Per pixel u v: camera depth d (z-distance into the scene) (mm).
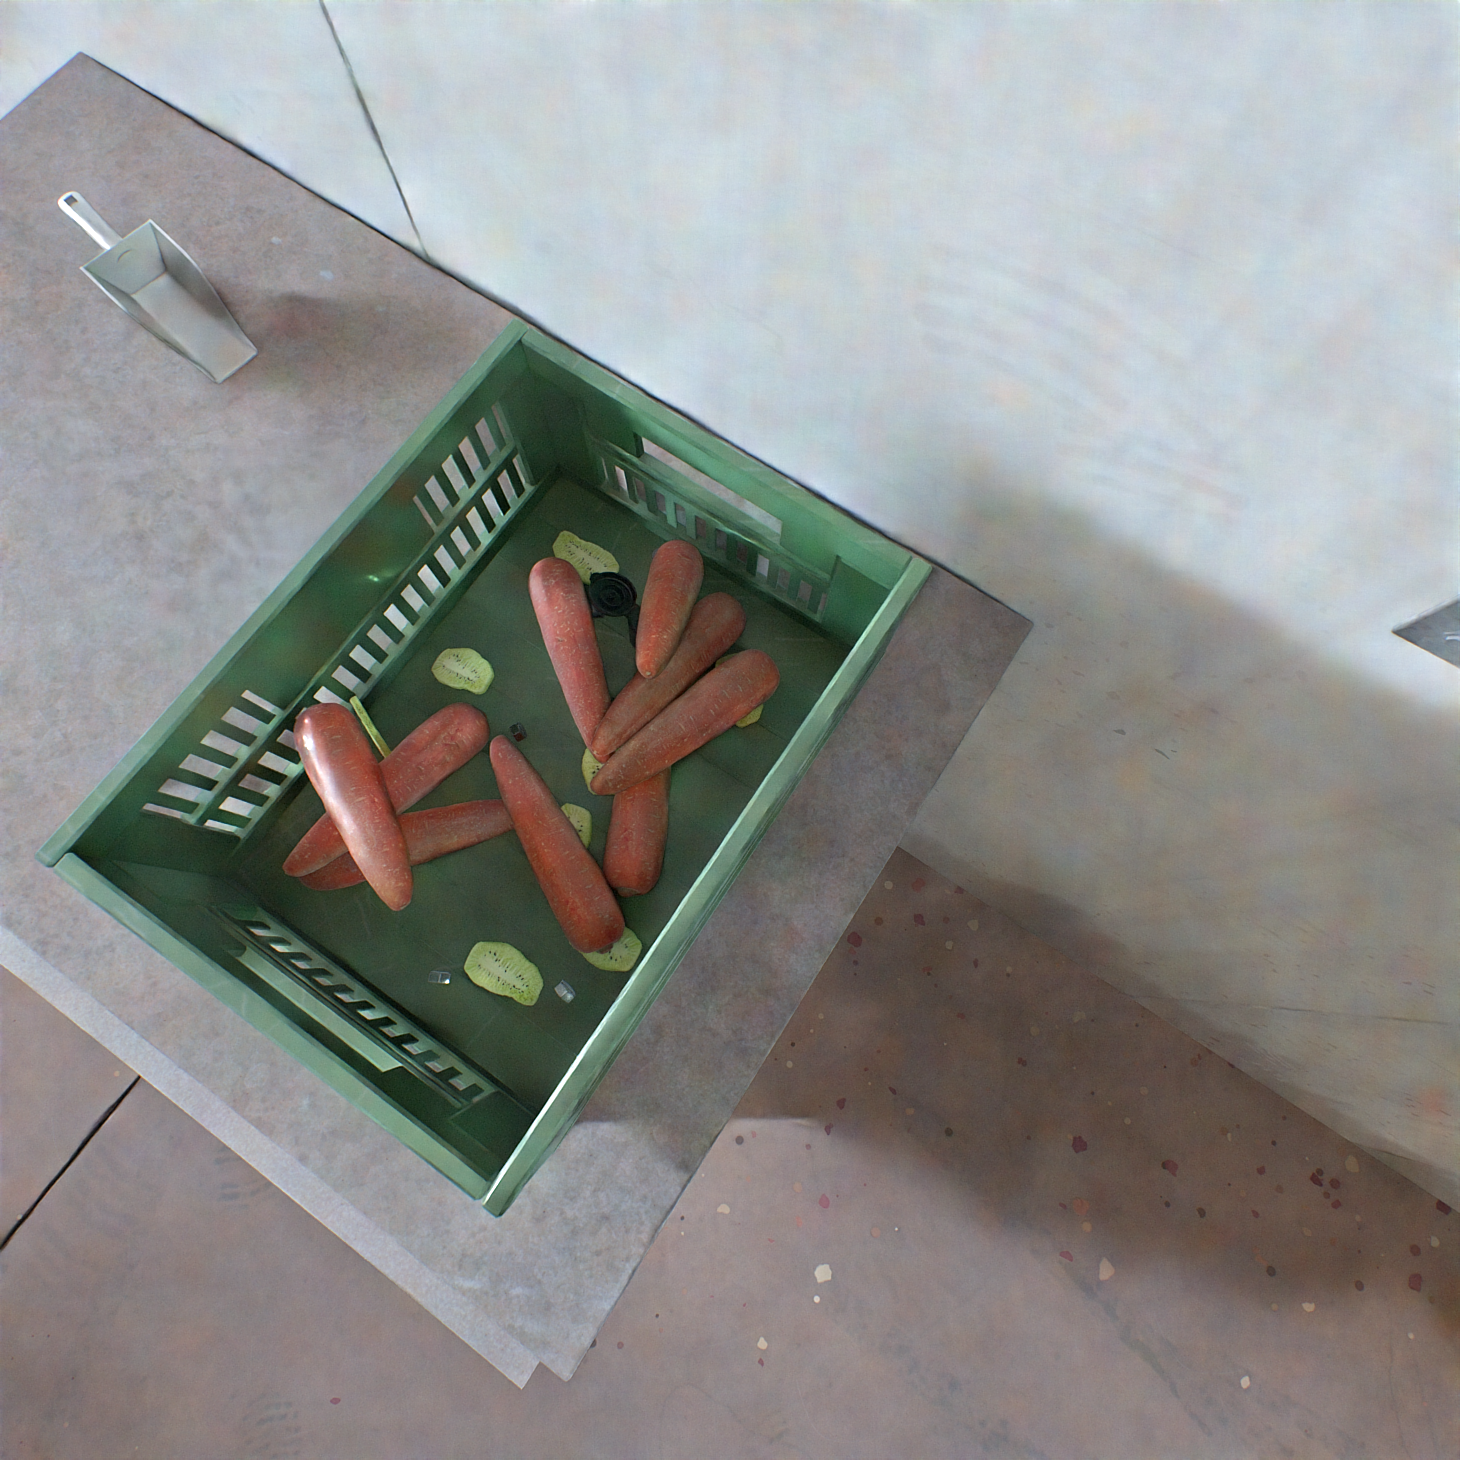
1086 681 688
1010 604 659
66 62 848
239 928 502
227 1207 1376
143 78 780
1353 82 286
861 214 439
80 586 661
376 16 532
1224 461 436
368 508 492
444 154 606
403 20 520
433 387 709
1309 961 896
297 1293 1344
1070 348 433
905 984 1466
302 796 601
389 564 543
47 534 673
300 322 725
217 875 570
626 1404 1306
